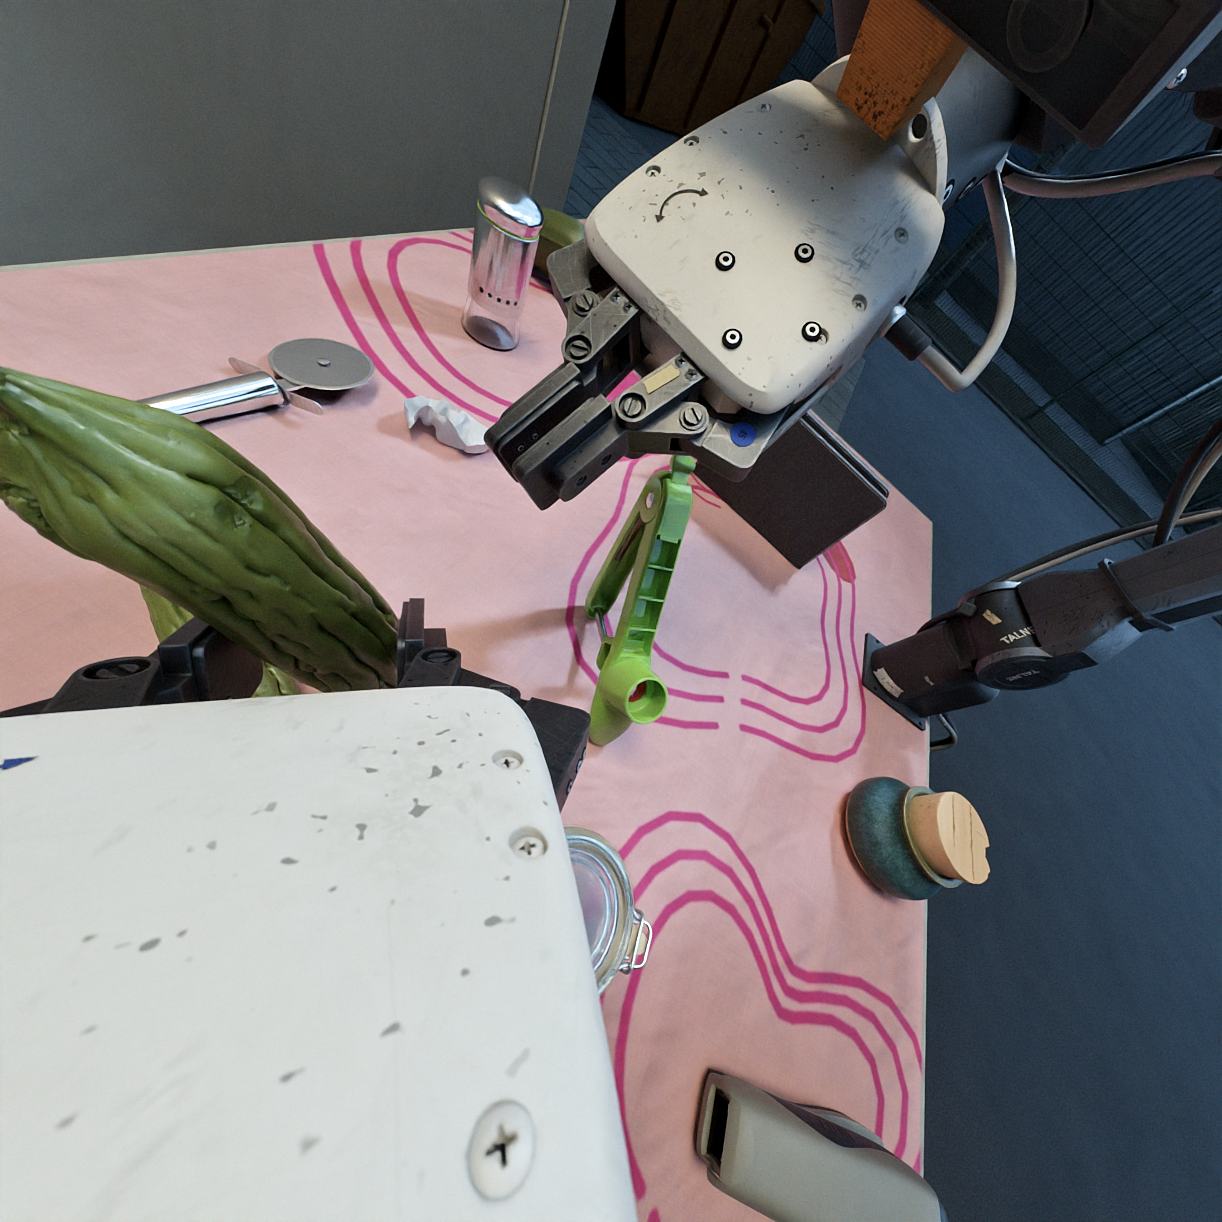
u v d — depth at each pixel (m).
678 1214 0.199
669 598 0.376
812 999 0.274
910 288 0.148
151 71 0.541
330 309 0.346
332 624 0.114
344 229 0.853
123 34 0.507
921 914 0.347
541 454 0.135
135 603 0.208
